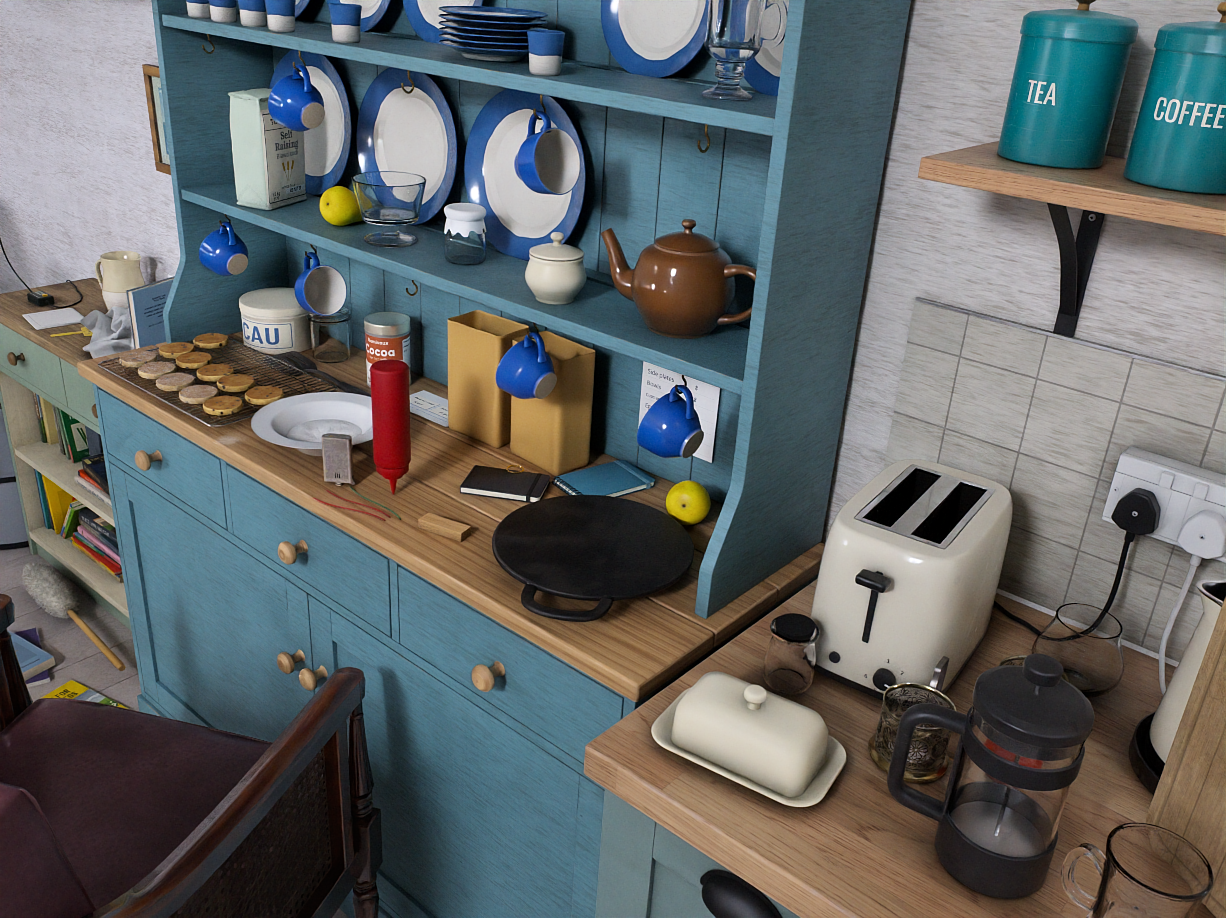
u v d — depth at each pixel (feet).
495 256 5.724
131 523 7.019
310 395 6.079
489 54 4.906
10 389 9.311
